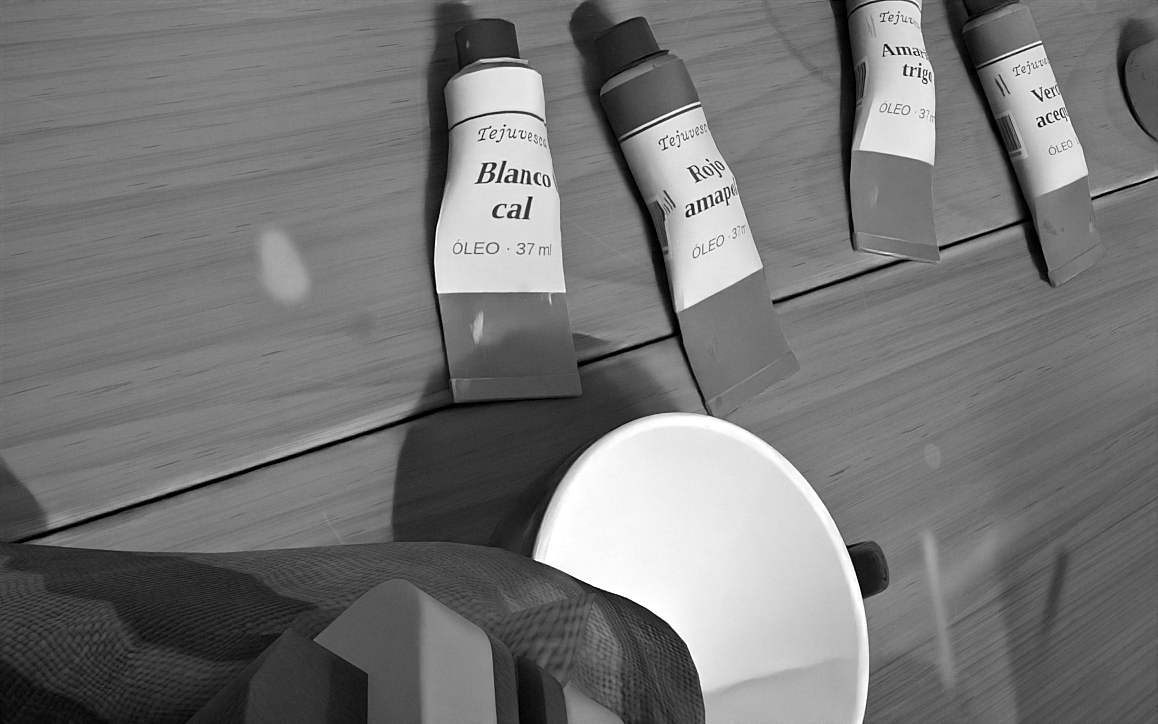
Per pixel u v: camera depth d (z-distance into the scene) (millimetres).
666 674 114
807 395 480
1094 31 650
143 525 341
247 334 371
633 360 442
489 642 84
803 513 394
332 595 101
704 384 453
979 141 575
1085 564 541
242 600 101
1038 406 550
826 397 485
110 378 347
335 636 86
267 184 387
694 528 409
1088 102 630
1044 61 572
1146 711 538
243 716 72
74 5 368
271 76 397
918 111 528
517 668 88
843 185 520
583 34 468
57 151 355
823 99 527
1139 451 581
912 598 482
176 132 375
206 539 349
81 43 366
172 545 344
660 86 445
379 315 395
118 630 101
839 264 507
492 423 407
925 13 578
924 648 479
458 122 411
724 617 411
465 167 407
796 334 485
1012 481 529
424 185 416
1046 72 571
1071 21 641
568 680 87
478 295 412
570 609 92
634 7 485
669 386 447
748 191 491
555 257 430
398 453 387
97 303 350
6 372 332
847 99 535
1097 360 581
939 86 570
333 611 95
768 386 468
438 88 428
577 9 470
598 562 406
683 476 399
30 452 330
